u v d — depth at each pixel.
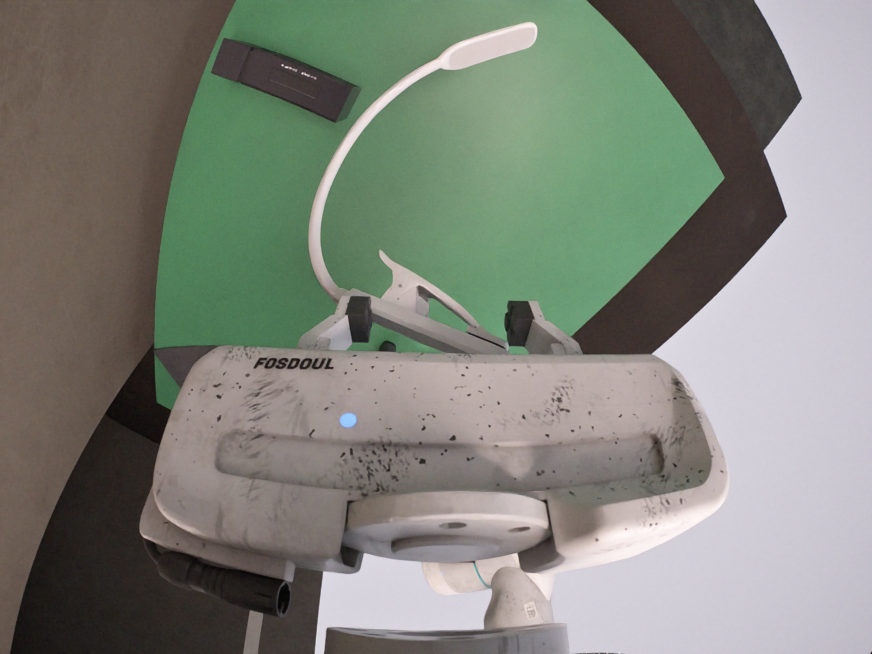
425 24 0.329
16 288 0.216
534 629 0.055
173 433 0.087
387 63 0.363
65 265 0.313
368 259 0.553
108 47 0.186
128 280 0.539
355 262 0.556
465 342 0.155
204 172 0.437
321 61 0.354
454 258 0.555
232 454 0.087
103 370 0.542
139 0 0.174
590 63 0.351
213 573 0.067
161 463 0.079
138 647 1.113
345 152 0.220
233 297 0.593
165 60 0.300
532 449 0.094
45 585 0.887
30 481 0.285
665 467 0.084
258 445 0.091
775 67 2.650
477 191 0.483
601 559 0.083
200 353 0.683
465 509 0.066
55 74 0.138
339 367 0.113
